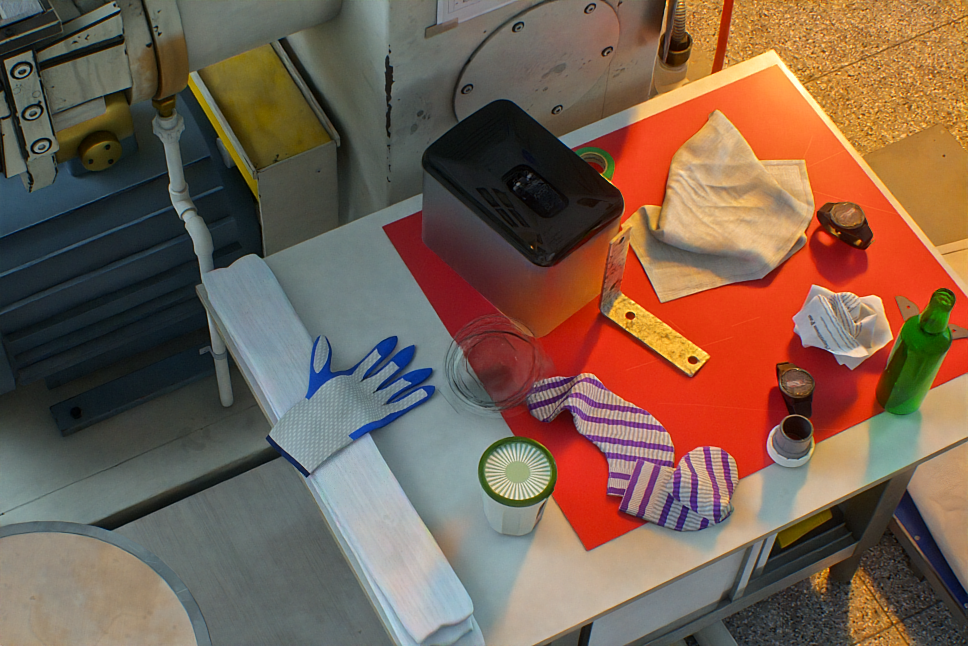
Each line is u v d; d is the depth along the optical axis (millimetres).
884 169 3274
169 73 2296
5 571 2241
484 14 2319
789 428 2270
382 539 2174
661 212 2436
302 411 2256
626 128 2532
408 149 2475
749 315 2374
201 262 2629
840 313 2317
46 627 2203
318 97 2659
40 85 2187
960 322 2366
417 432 2289
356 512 2193
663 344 2347
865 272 2407
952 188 3252
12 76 2152
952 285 2396
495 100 2323
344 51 2452
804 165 2496
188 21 2266
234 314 2338
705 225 2432
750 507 2233
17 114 2209
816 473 2257
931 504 2867
